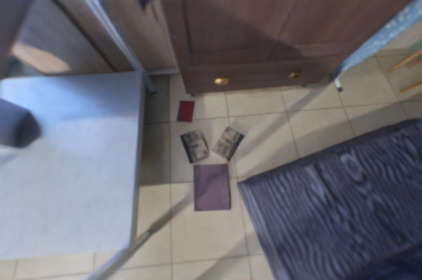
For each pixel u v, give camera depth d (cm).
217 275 75.2
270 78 87.8
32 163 68.7
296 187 65.8
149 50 87.5
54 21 66.5
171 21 51.3
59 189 65.3
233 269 75.9
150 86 97.7
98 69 95.5
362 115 100.6
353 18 57.1
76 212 62.6
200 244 79.2
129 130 73.2
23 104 77.6
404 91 103.8
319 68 83.1
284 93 105.9
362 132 97.1
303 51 69.9
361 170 67.7
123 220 61.6
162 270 75.9
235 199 85.6
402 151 70.3
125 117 75.2
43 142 71.6
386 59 114.2
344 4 51.9
